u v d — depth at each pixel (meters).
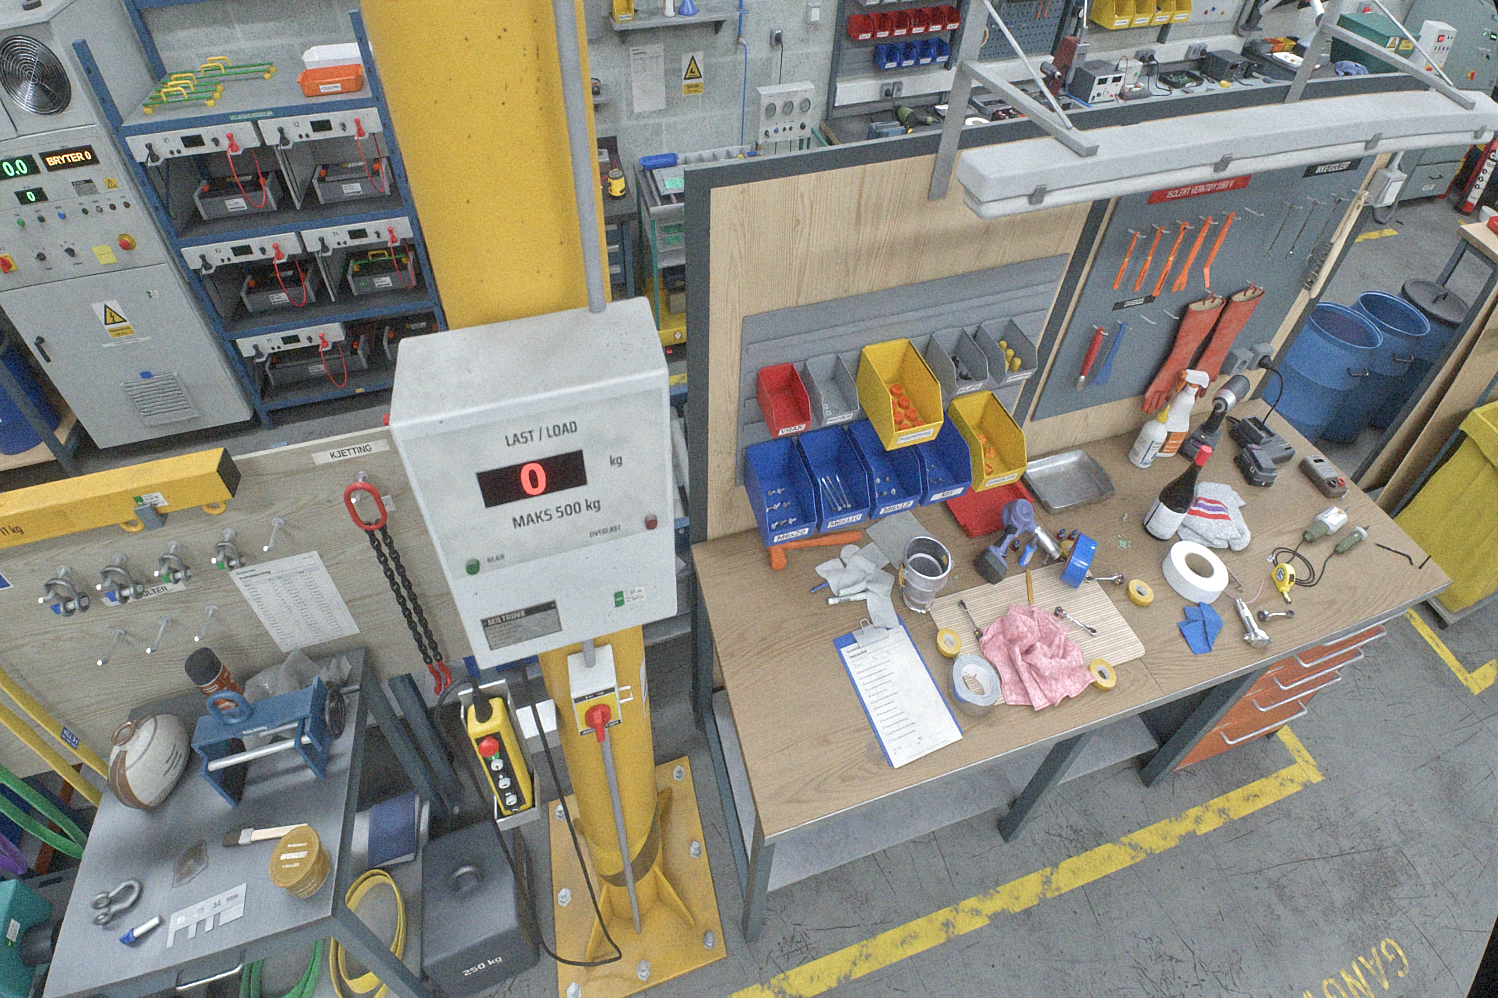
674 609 0.985
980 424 2.044
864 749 1.614
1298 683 2.044
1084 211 1.687
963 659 1.707
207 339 3.314
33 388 3.352
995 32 4.173
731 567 1.964
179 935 1.375
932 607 1.866
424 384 0.704
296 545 1.566
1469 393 2.845
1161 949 2.129
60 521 1.226
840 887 2.249
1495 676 2.693
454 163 0.680
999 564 1.873
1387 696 2.665
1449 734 2.548
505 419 0.699
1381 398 3.411
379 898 2.077
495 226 0.720
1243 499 2.125
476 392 0.696
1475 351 2.665
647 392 0.730
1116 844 2.332
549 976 2.097
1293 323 2.234
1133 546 2.007
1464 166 5.790
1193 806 2.410
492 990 2.075
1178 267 1.887
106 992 1.402
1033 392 2.055
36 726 1.668
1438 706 2.627
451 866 1.967
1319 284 2.024
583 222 0.720
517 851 2.028
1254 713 2.257
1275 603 1.875
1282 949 2.117
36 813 2.269
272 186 3.222
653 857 1.994
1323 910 2.183
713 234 1.429
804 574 1.946
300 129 2.914
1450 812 2.355
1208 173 1.184
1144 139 1.133
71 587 1.408
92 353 3.195
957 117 1.423
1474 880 2.188
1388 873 2.242
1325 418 3.361
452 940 1.848
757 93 3.761
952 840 2.342
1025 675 1.692
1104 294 1.866
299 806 1.540
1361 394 3.420
